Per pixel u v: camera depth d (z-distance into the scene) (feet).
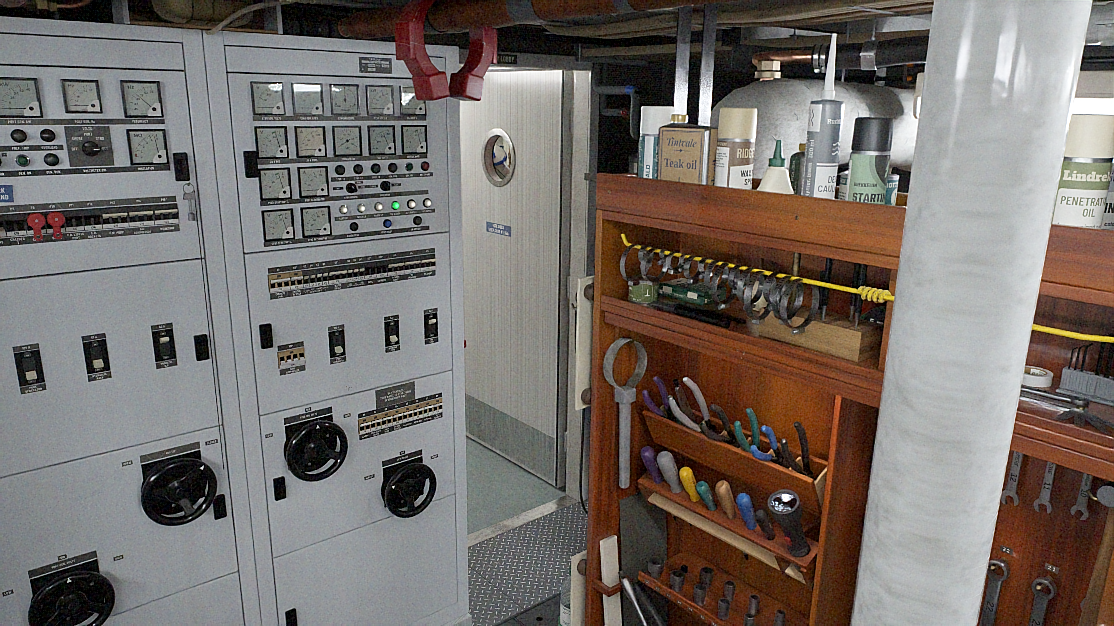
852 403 4.460
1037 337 3.953
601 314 5.297
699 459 5.387
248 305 6.592
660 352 5.787
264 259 6.569
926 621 0.890
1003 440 0.839
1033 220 0.767
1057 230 3.105
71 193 5.572
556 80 10.808
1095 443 3.147
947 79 0.770
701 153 4.491
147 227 5.934
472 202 12.853
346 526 7.655
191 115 5.970
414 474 8.033
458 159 7.586
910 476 0.863
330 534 7.557
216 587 6.918
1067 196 3.131
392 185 7.185
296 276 6.771
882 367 3.951
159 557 6.534
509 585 9.889
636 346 5.511
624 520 5.898
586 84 10.389
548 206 11.380
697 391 5.084
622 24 7.108
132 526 6.339
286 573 7.339
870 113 6.874
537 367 12.222
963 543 0.860
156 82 5.747
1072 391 3.674
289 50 6.336
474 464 13.156
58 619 5.994
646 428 5.872
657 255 5.536
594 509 5.684
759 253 5.153
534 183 11.541
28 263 5.495
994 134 0.748
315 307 6.957
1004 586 4.282
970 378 0.810
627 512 5.907
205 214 6.188
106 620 6.365
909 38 6.081
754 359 4.366
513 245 12.184
